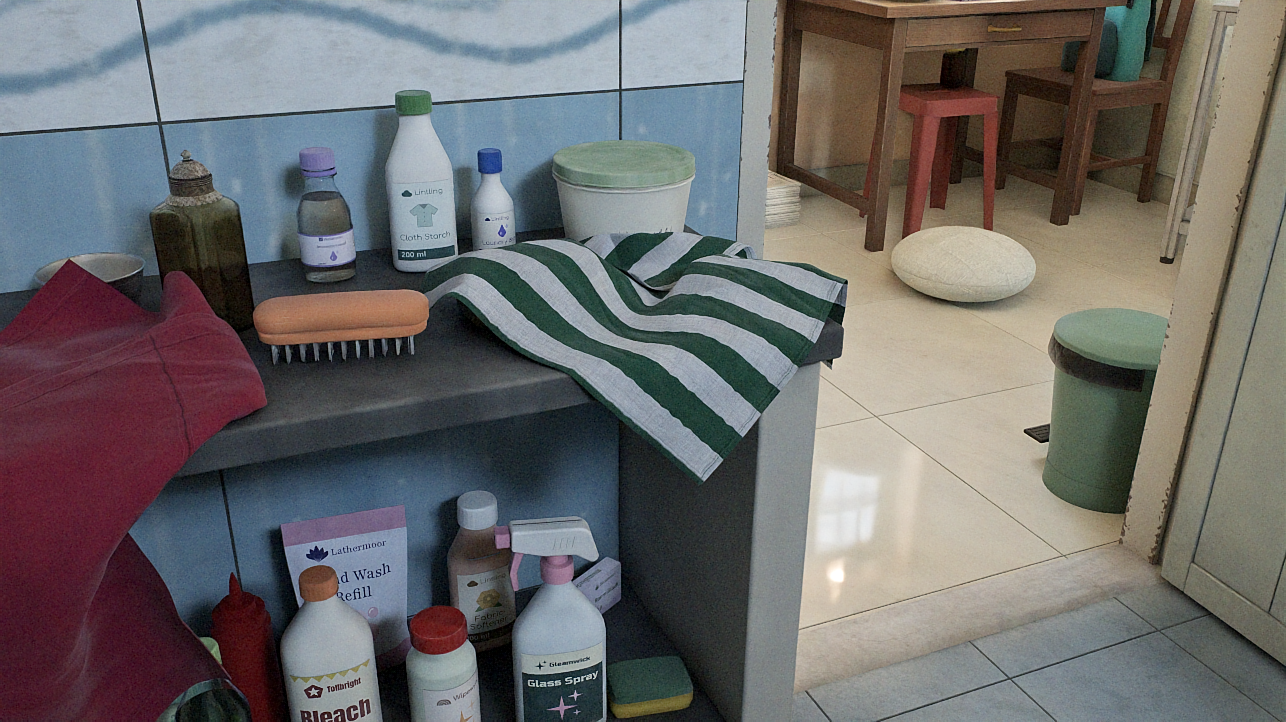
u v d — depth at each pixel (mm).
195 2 969
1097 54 3541
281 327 842
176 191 863
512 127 1126
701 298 935
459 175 1124
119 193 1005
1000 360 2738
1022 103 4319
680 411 889
